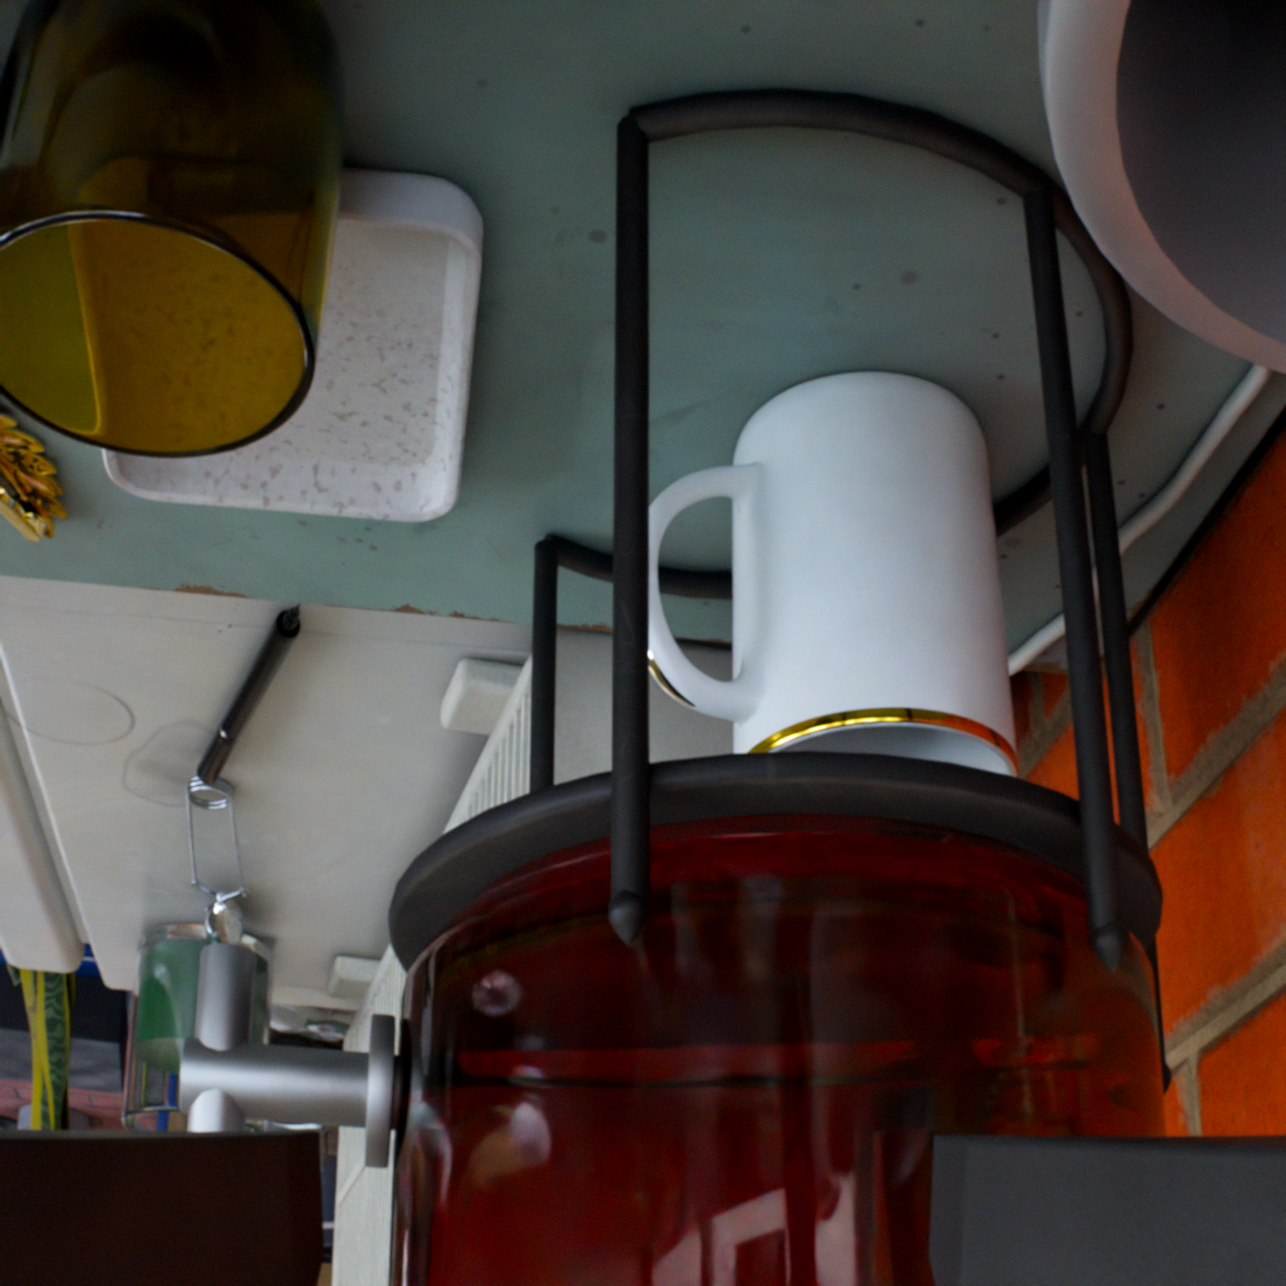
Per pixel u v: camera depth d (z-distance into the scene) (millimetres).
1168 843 608
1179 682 609
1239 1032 546
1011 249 475
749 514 524
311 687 732
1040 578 616
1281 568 540
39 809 882
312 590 625
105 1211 106
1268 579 548
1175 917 598
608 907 356
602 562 599
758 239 473
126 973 1037
